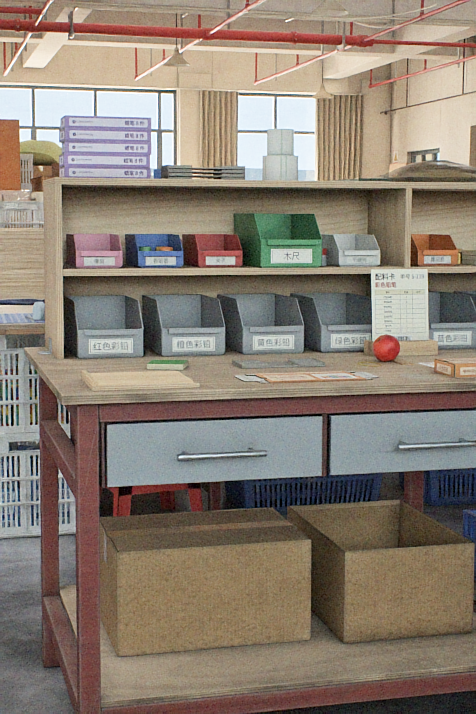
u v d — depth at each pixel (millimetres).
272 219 3002
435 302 3145
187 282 2985
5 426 4073
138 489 4146
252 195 3002
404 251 2856
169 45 14976
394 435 2346
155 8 12062
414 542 2925
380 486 4529
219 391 2219
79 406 2185
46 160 14297
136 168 2745
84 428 2192
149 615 2494
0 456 4080
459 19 13046
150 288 2963
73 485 2264
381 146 18767
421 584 2601
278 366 2545
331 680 2379
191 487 4229
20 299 4735
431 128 17304
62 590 2930
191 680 2367
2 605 3414
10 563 3824
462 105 16308
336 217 3065
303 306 2945
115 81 17670
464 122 16260
